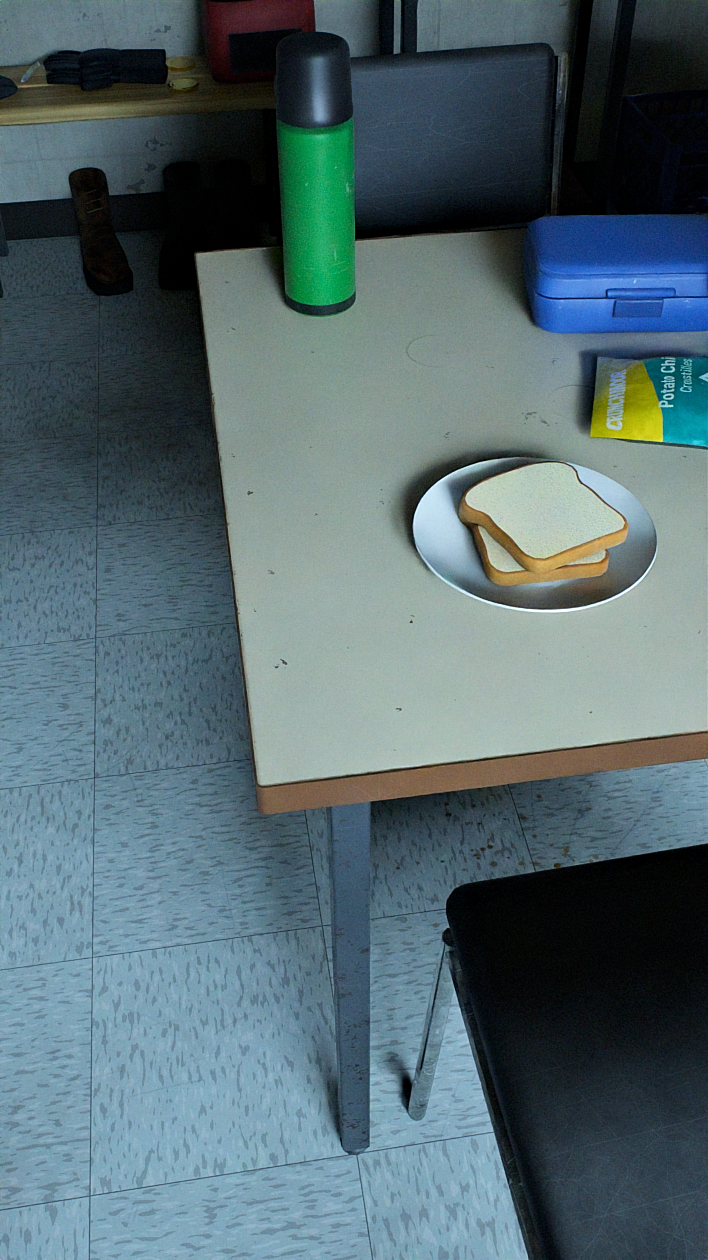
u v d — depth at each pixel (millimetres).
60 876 1624
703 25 2924
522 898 1040
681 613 911
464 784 820
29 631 1978
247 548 971
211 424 2420
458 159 1640
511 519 940
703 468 1047
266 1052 1437
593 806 1704
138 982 1507
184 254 2809
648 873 1058
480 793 1723
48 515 2205
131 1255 1272
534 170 1670
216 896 1599
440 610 915
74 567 2097
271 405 1125
